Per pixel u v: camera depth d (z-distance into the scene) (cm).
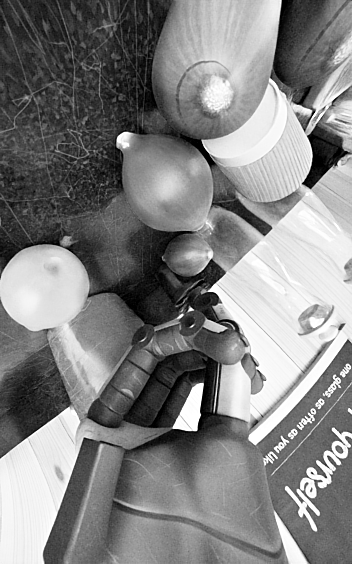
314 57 9.4
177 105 7.4
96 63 7.0
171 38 5.6
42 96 6.7
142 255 26.2
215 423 8.0
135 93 9.4
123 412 10.1
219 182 25.1
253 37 5.1
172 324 12.1
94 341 19.9
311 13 8.8
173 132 13.6
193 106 6.9
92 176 12.2
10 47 5.2
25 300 9.6
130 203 12.5
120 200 15.8
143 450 6.3
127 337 21.2
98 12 5.8
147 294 41.2
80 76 7.0
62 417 35.7
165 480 5.4
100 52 6.7
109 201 15.0
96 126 9.7
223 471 5.3
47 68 6.1
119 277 26.4
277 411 28.3
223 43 5.0
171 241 26.9
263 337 35.1
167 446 6.6
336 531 21.6
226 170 15.5
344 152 36.6
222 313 13.7
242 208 41.9
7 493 30.7
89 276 21.1
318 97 20.1
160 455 6.2
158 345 11.9
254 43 5.2
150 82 9.3
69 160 10.3
